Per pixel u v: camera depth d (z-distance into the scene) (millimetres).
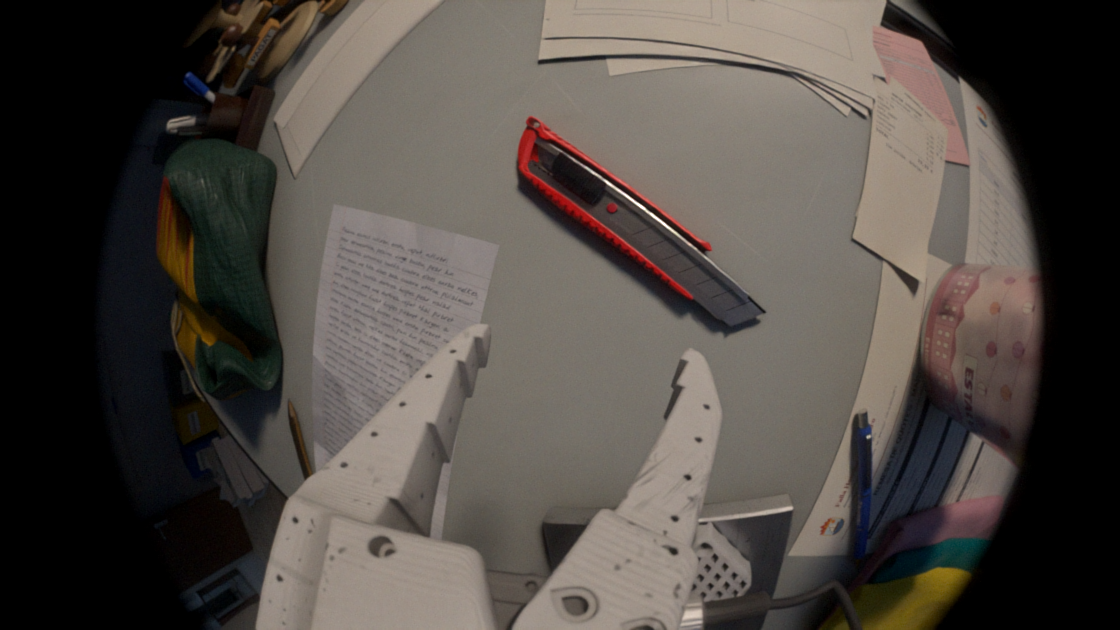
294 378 293
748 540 182
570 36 184
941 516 136
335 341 266
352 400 269
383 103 229
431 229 228
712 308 184
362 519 51
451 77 212
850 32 129
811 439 182
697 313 193
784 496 186
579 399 217
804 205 169
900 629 131
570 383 217
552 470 228
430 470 77
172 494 1383
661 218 188
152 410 1276
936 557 127
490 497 244
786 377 183
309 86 245
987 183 110
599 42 181
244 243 230
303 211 264
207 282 216
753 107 167
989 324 83
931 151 129
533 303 217
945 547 127
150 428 1238
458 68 209
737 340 189
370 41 221
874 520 170
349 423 275
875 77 133
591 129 194
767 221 176
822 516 182
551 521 214
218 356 243
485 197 216
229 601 4374
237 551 1919
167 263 238
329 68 236
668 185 188
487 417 235
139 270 1058
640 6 169
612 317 206
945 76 105
